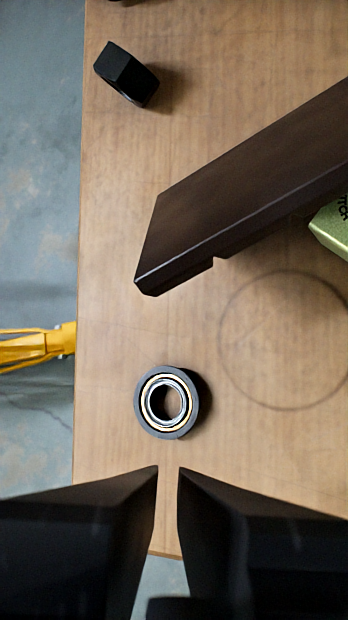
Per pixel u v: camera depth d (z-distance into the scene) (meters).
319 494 0.215
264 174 0.184
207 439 0.237
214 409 0.237
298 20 0.236
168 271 0.175
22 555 0.088
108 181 0.271
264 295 0.232
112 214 0.269
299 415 0.221
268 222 0.163
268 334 0.230
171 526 0.241
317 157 0.166
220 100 0.249
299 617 0.079
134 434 0.253
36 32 1.420
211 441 0.236
